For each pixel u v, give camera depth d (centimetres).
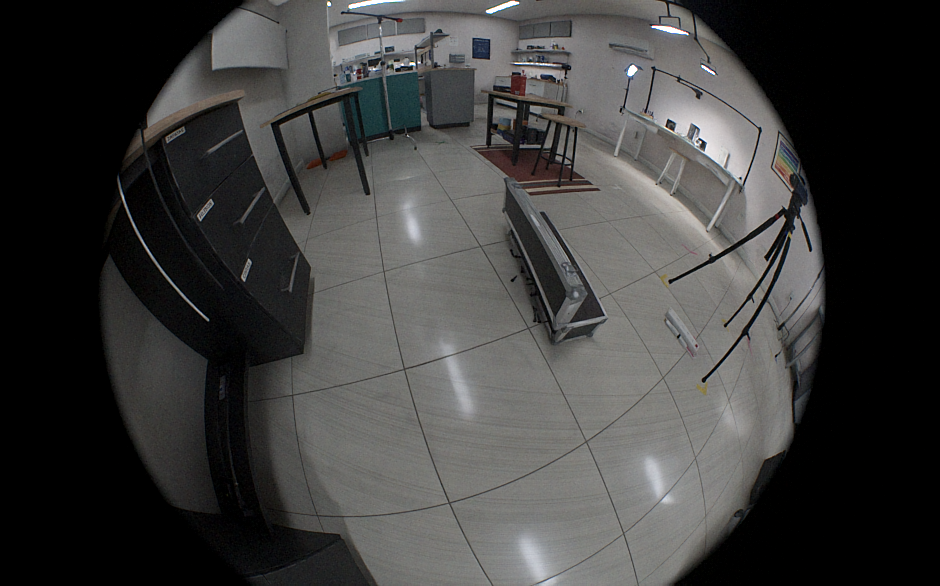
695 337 71.5
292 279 61.8
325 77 135.8
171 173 10.6
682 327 71.9
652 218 132.6
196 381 39.0
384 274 95.3
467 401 64.4
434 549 34.2
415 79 186.3
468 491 47.3
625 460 47.1
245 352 53.5
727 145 82.9
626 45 112.9
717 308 80.5
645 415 55.5
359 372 69.1
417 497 45.7
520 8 170.9
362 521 38.2
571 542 31.9
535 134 149.1
